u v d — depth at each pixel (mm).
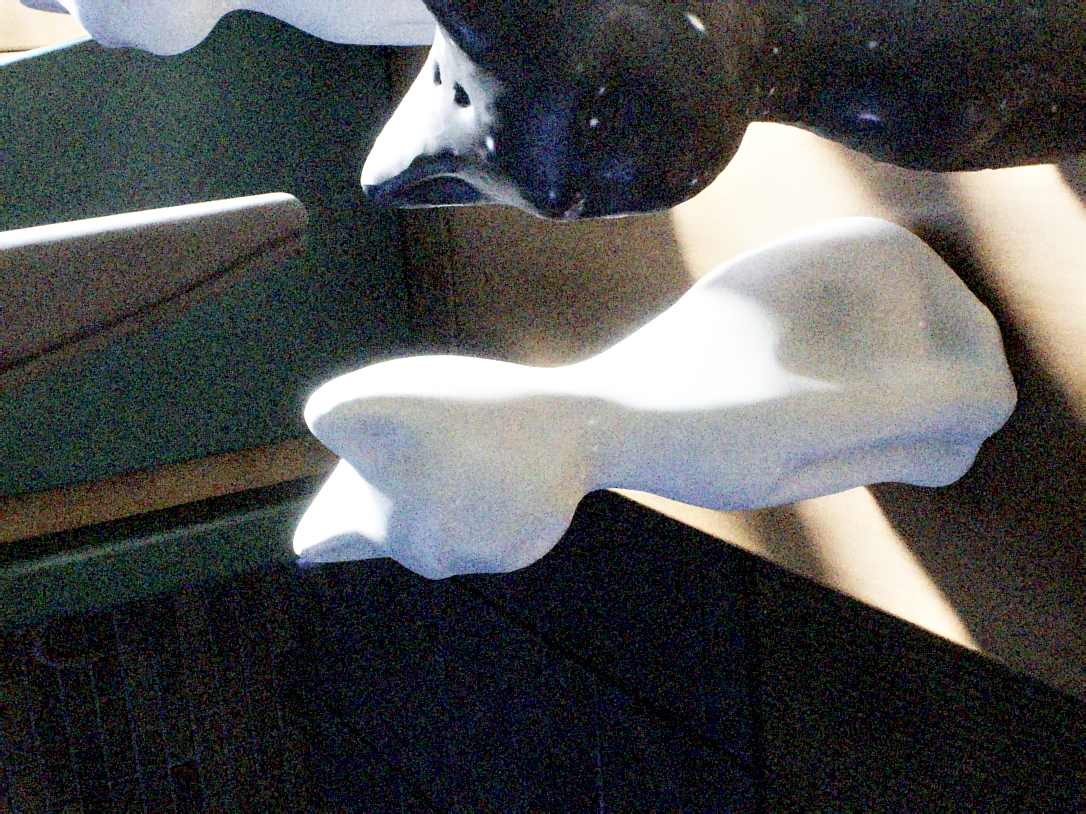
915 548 261
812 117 166
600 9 139
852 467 231
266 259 78
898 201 247
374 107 410
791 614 1876
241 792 3779
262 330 406
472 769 2932
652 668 2233
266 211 78
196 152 387
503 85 143
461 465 192
